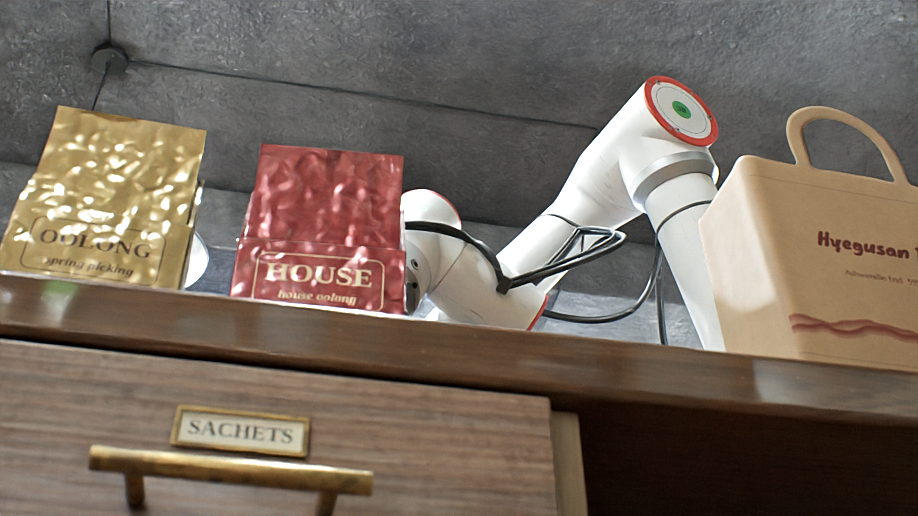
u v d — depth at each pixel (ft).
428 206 3.363
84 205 2.379
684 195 3.945
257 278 2.370
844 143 10.243
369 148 10.234
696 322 3.773
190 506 1.641
